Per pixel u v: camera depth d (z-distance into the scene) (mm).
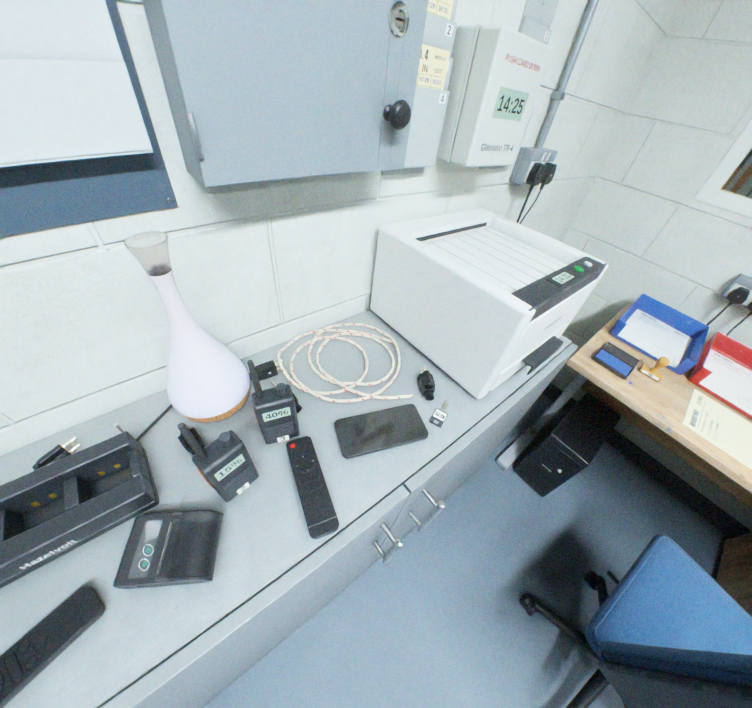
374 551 682
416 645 897
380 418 507
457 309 509
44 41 212
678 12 785
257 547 359
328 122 341
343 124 353
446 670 856
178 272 421
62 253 322
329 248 567
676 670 414
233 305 513
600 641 606
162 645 282
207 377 404
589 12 556
